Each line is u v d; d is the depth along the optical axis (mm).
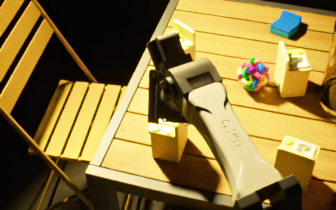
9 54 1454
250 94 1315
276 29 1482
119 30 2747
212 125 697
